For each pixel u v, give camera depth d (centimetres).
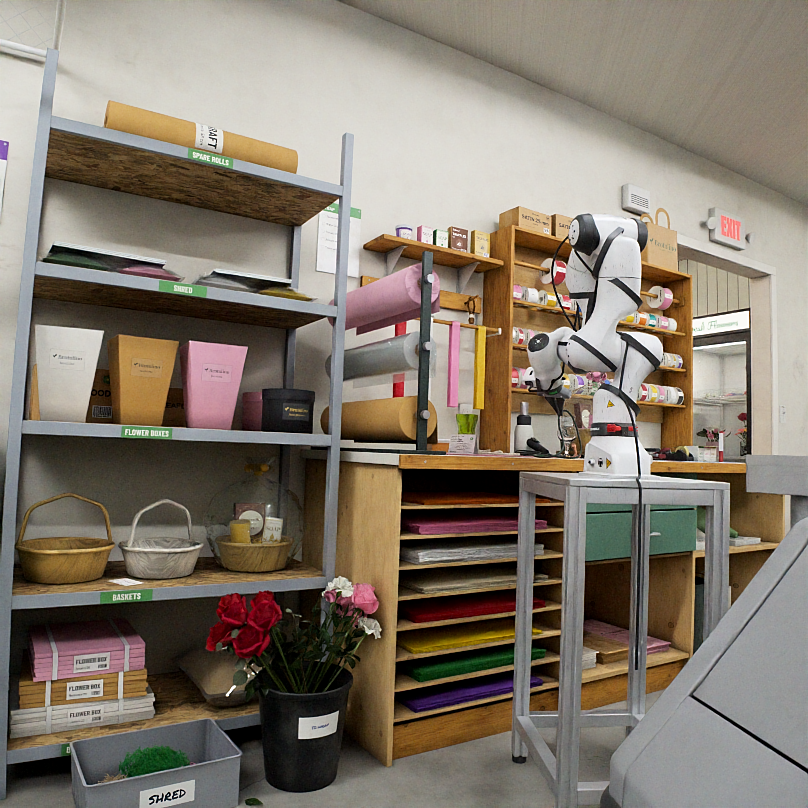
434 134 280.8
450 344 261.7
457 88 288.7
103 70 211.4
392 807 157.9
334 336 203.5
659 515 240.5
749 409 451.2
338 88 257.4
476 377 267.7
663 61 290.2
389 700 180.3
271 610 159.5
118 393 181.1
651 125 349.4
